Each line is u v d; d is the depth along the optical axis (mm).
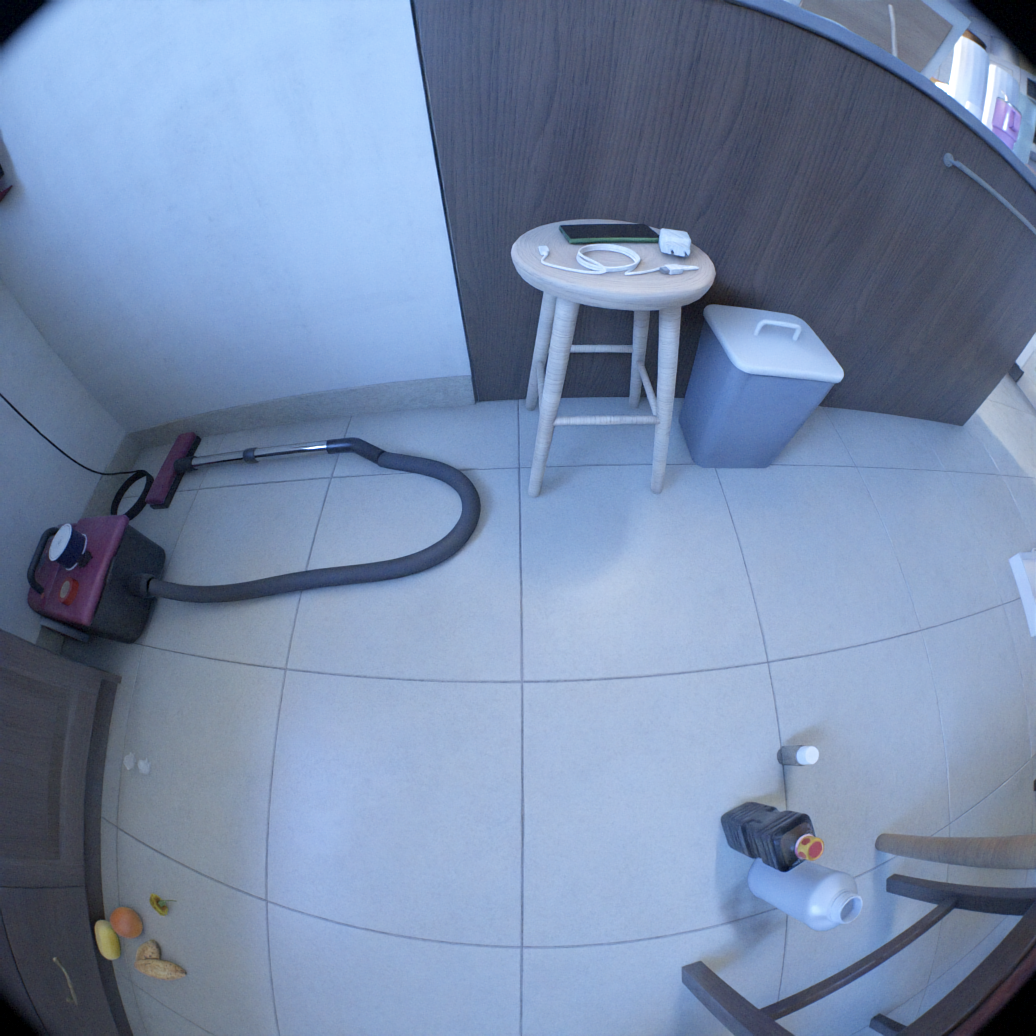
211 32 187
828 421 871
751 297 659
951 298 502
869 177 367
